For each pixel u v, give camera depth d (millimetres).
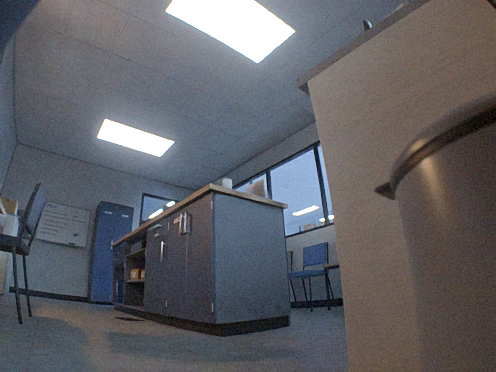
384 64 624
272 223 1895
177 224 1932
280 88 3415
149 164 5154
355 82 690
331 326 1439
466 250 165
